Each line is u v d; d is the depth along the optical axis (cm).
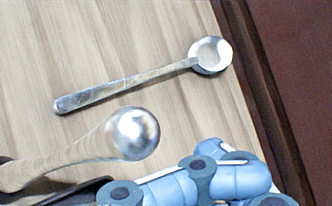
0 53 34.7
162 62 44.3
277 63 83.3
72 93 36.4
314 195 82.4
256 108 91.7
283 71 82.6
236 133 47.8
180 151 42.7
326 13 73.3
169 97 43.6
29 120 34.7
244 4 91.0
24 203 32.7
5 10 35.8
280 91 84.0
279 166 92.3
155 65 43.7
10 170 27.6
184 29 47.3
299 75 80.0
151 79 42.9
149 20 44.8
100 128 17.6
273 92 89.8
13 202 32.2
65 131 36.2
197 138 44.4
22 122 34.3
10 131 33.5
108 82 38.3
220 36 50.4
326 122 77.5
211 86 47.4
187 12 48.3
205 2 50.5
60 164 22.3
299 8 77.2
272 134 92.1
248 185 14.1
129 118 16.5
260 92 92.5
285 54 81.5
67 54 38.2
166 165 41.3
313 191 82.4
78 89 38.0
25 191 33.0
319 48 75.7
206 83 47.1
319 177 80.8
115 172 37.9
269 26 83.0
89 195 35.5
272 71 84.6
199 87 46.4
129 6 43.7
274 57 83.5
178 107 44.0
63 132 36.1
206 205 14.7
